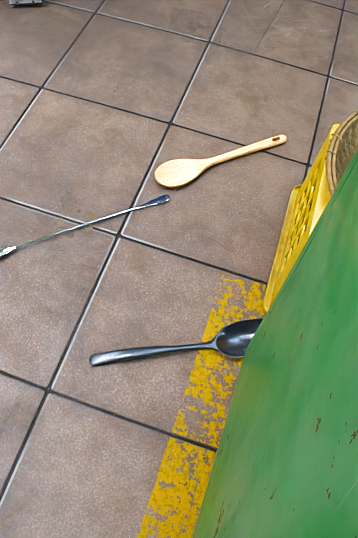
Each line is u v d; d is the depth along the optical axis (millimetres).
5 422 740
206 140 1045
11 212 925
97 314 838
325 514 191
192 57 1176
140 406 768
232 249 918
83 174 980
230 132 1062
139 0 1276
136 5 1262
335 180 689
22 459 716
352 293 261
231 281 886
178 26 1231
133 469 721
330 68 1199
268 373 454
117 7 1253
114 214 929
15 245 891
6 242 893
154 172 994
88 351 805
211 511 518
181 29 1226
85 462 721
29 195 947
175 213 949
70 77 1114
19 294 845
